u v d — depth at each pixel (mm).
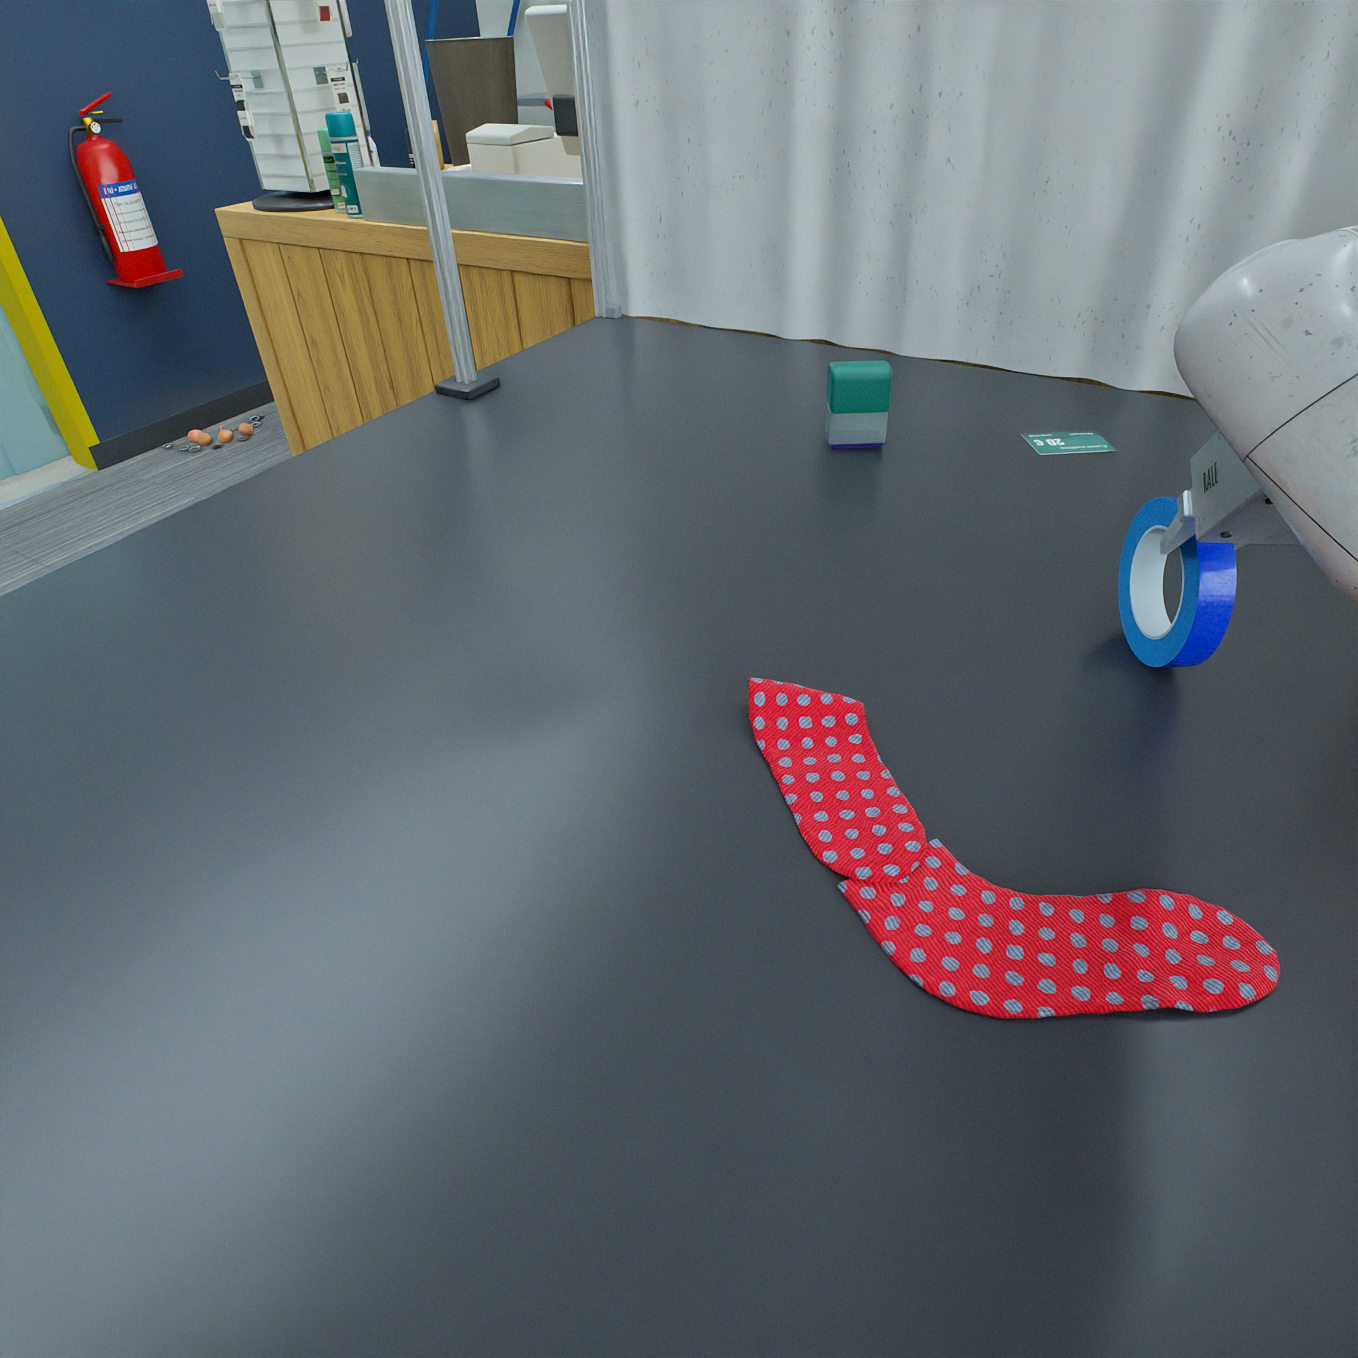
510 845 508
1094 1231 336
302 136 1813
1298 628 656
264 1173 363
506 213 1557
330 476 926
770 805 528
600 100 1215
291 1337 315
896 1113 377
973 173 1033
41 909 477
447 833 516
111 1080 397
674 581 735
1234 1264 324
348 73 1858
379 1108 385
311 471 938
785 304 1233
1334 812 507
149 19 2749
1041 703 595
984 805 522
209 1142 373
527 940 455
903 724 583
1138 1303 315
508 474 915
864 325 1199
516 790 544
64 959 450
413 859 501
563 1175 360
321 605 721
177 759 574
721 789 540
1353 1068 383
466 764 564
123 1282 329
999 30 944
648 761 561
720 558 763
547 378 1151
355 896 480
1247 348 294
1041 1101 379
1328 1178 347
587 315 1577
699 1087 389
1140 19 877
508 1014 421
